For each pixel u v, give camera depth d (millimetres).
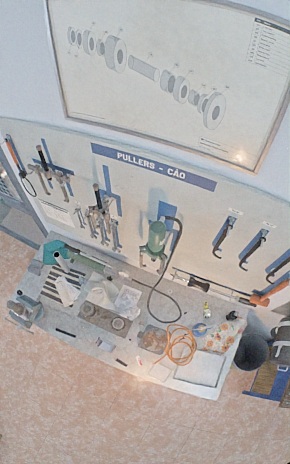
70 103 712
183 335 1398
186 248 1124
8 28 511
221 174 717
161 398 1878
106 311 1467
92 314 1355
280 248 831
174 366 1309
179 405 1834
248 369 1688
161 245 935
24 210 1737
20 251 2634
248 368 1727
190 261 1215
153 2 369
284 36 319
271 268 962
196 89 523
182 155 723
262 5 288
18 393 1821
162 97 580
